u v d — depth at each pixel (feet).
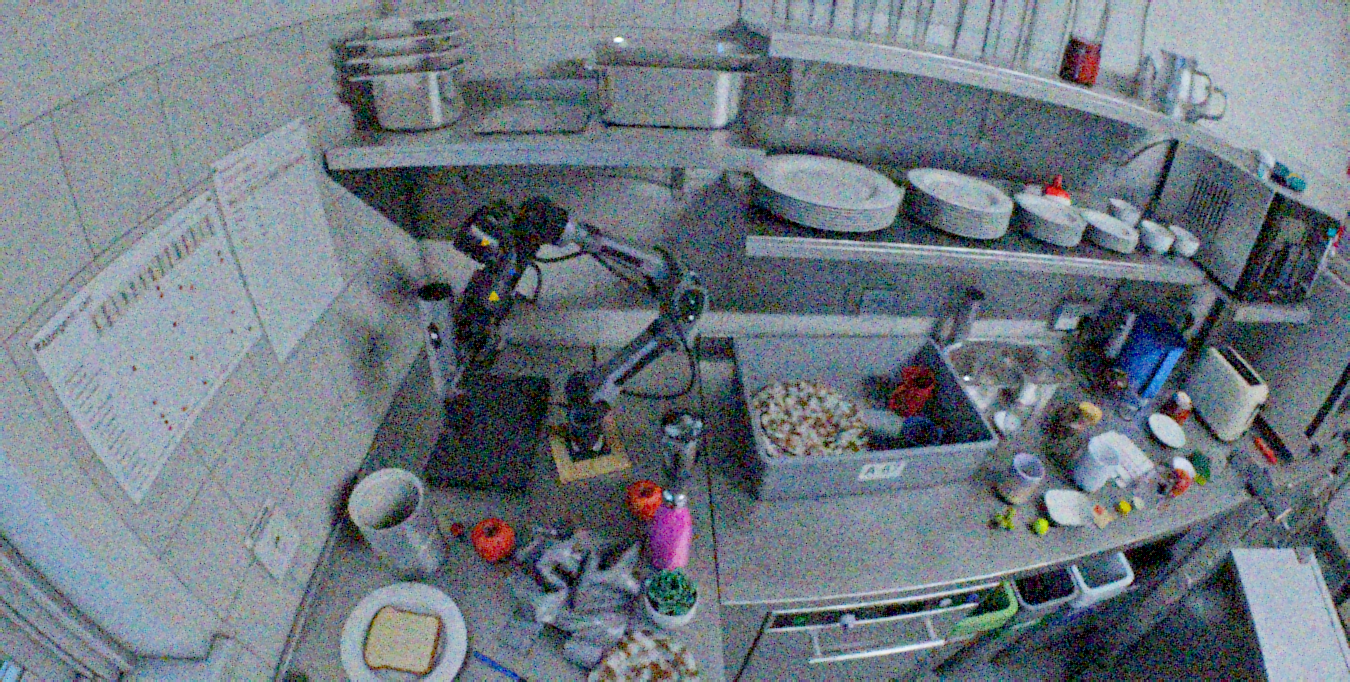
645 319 4.165
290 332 2.203
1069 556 2.668
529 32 2.955
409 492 2.591
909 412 3.695
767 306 4.123
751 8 2.899
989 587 2.767
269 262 2.025
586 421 3.074
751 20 2.741
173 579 1.275
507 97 3.163
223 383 1.719
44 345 0.839
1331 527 4.286
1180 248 2.916
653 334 2.989
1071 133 3.299
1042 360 4.048
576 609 2.462
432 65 2.355
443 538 2.662
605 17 2.927
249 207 1.855
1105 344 4.434
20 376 0.741
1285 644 1.679
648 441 3.504
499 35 2.953
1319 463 2.875
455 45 2.466
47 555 0.820
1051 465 3.329
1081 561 2.721
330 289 2.563
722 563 2.756
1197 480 3.016
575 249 3.807
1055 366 3.923
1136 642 3.291
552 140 2.415
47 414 0.833
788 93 3.209
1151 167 3.413
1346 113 2.754
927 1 2.854
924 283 4.034
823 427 3.618
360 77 2.290
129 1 0.987
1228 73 2.855
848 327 4.259
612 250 2.579
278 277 2.098
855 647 3.137
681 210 3.658
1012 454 3.438
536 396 3.659
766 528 2.959
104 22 0.908
